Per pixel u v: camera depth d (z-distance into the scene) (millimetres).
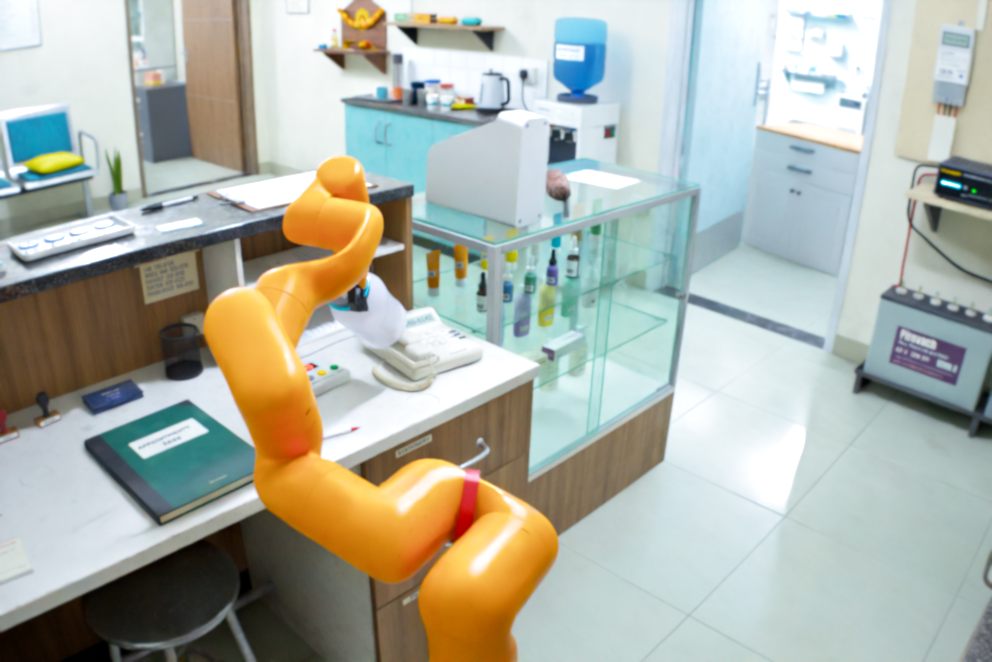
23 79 4793
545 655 1899
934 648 1871
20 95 4817
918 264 3135
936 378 2920
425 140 4378
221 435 1354
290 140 6207
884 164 3111
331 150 5849
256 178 6365
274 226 1553
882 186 3148
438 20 4498
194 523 1157
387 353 1650
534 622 2005
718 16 3798
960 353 2820
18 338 1391
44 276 1232
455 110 4332
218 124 6596
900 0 2829
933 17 2746
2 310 1351
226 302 881
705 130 4039
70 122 5096
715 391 3188
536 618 2018
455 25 4336
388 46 5058
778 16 12416
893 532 2335
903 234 3145
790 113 9109
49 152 4995
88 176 5096
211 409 1471
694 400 3115
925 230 3069
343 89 5529
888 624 1965
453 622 718
